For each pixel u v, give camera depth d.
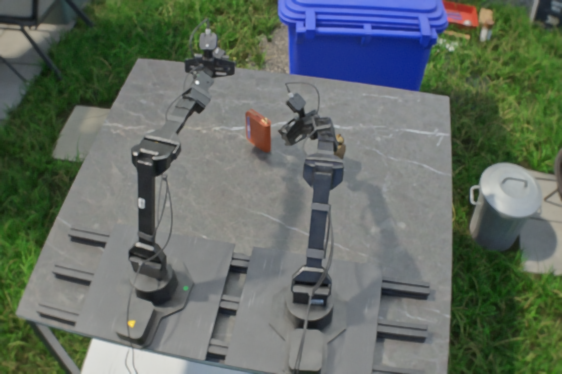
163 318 1.572
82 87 3.416
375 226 1.834
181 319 1.572
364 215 1.861
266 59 3.665
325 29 2.247
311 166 1.437
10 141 3.250
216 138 2.071
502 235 2.673
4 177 2.993
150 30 3.786
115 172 1.969
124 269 1.671
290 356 1.450
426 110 2.175
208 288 1.636
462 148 3.236
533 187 2.594
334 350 1.517
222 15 4.038
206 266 1.683
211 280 1.653
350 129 2.104
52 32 3.956
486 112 3.333
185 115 1.519
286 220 1.847
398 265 1.742
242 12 3.983
